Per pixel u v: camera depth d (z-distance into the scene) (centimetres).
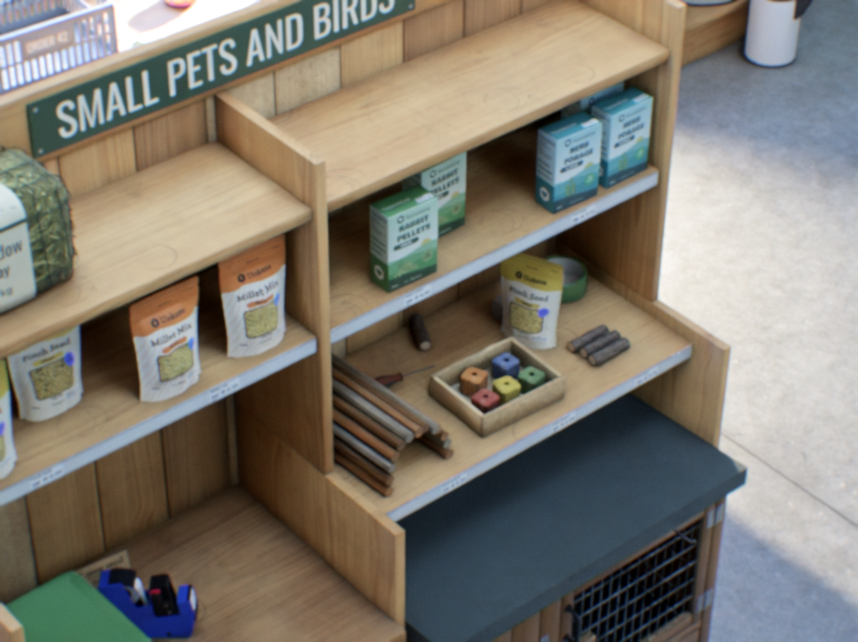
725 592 490.9
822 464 528.4
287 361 343.7
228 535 382.1
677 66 374.4
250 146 338.3
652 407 419.3
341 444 368.9
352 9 351.6
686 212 620.6
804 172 639.0
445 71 365.5
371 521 356.8
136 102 329.8
